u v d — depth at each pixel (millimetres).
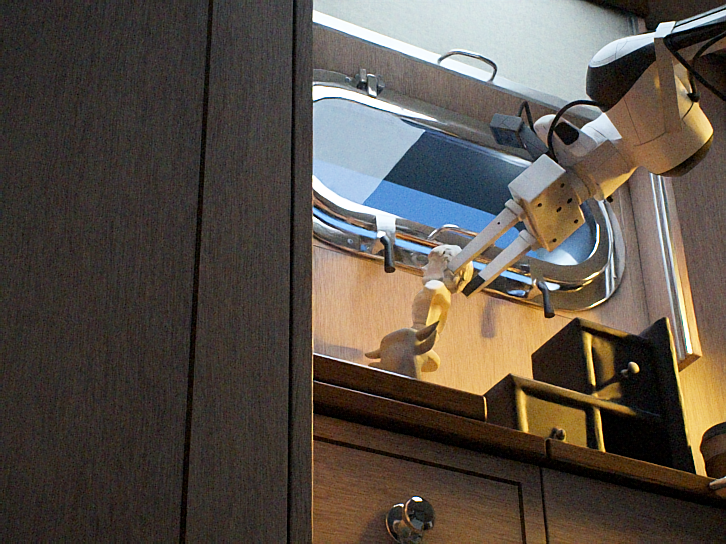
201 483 1002
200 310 1076
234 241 1124
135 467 985
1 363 977
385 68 2198
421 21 2176
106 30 1172
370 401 1263
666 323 1610
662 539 1357
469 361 1978
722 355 2230
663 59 1739
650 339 1606
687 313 2113
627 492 1366
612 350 1573
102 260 1057
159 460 996
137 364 1027
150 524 968
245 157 1173
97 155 1104
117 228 1078
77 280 1038
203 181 1140
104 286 1047
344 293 1934
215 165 1154
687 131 1781
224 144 1170
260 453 1037
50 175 1074
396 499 1237
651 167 1818
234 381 1058
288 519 1025
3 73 1101
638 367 1580
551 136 1863
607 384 1542
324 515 1195
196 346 1058
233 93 1203
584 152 1858
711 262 2331
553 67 2271
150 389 1021
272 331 1098
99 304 1037
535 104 2323
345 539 1192
